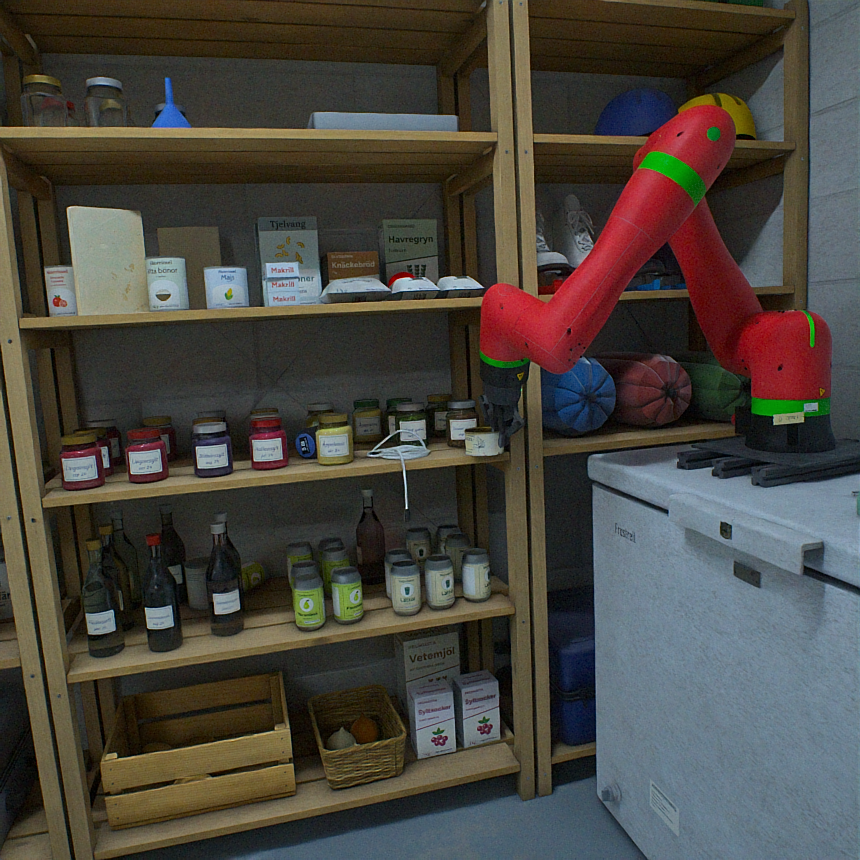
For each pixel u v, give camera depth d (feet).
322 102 5.920
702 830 4.083
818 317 4.103
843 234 5.325
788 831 3.377
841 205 5.316
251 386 6.057
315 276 5.438
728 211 6.552
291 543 5.964
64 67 5.389
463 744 5.807
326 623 5.213
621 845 5.048
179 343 5.863
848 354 5.384
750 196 6.254
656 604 4.381
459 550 5.837
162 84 5.585
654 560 4.362
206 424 4.872
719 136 3.901
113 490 4.543
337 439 4.964
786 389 4.144
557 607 6.512
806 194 5.577
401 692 6.388
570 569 7.081
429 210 6.269
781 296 5.839
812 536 3.083
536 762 5.613
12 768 5.148
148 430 4.766
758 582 3.449
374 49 5.642
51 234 5.370
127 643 5.020
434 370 6.461
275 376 6.099
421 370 6.430
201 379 5.943
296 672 6.473
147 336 5.791
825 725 3.099
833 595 3.002
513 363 4.512
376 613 5.351
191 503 6.046
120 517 5.591
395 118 4.931
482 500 6.568
